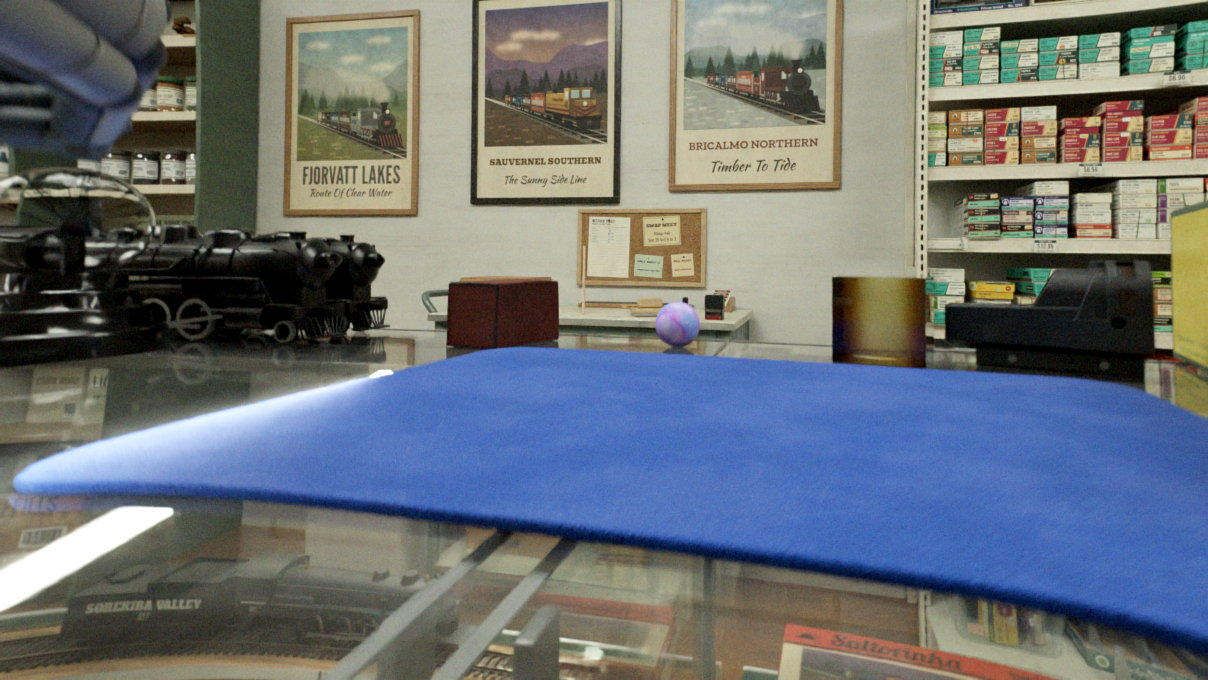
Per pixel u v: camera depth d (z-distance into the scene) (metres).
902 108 2.153
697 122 2.297
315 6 2.661
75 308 0.476
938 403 0.322
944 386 0.367
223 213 2.541
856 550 0.157
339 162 2.613
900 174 2.148
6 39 0.203
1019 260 2.065
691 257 2.285
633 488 0.196
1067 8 1.806
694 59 2.306
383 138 2.573
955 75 1.870
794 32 2.231
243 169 2.624
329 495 0.190
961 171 1.852
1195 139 1.743
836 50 2.189
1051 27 1.950
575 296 2.387
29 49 0.207
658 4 2.346
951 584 0.145
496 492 0.192
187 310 0.566
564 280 2.398
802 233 2.212
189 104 2.502
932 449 0.243
